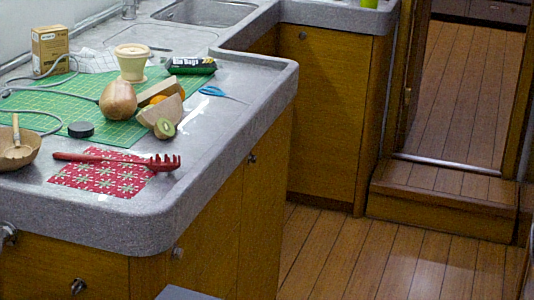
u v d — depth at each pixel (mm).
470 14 5997
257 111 2166
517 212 3688
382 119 3700
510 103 4534
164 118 2041
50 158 1900
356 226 3549
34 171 1833
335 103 3430
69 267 1743
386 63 3479
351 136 3464
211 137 2061
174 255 1755
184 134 2069
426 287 3136
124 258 1684
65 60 2413
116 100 2052
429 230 3548
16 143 1808
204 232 1954
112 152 1946
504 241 3466
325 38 3336
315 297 3039
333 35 3320
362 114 3410
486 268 3282
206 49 2726
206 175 1841
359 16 3240
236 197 2170
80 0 2848
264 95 2270
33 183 1780
